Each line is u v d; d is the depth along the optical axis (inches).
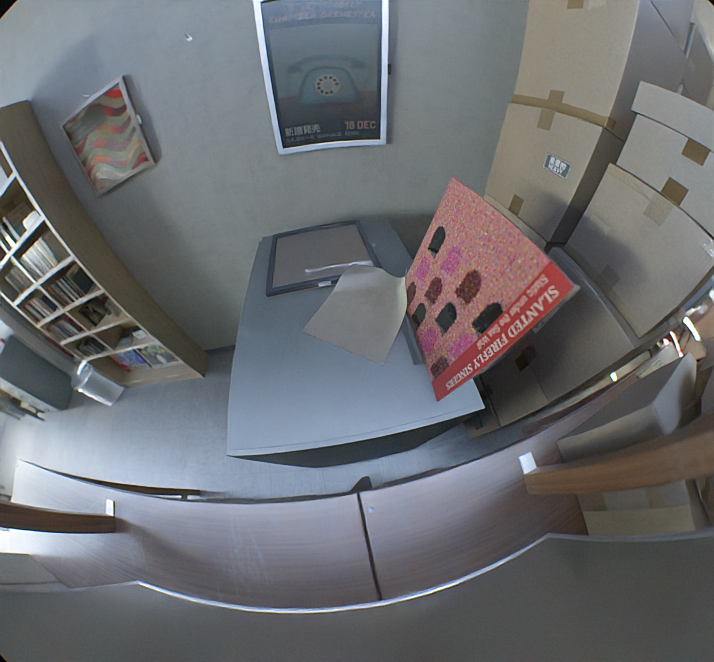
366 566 7.02
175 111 14.71
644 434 4.45
